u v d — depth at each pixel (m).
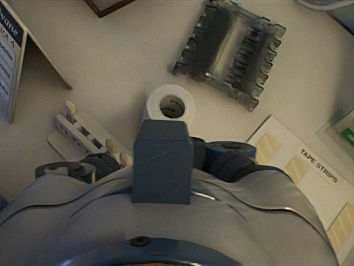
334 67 0.494
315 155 0.432
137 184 0.097
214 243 0.088
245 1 0.505
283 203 0.117
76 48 0.424
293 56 0.486
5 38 0.307
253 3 0.507
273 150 0.422
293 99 0.461
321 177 0.423
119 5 0.452
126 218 0.092
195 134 0.415
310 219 0.119
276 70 0.472
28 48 0.412
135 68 0.430
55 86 0.402
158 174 0.096
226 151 0.169
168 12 0.471
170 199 0.098
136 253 0.073
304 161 0.426
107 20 0.447
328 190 0.418
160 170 0.096
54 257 0.091
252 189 0.123
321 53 0.499
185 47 0.456
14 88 0.333
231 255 0.088
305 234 0.111
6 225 0.110
